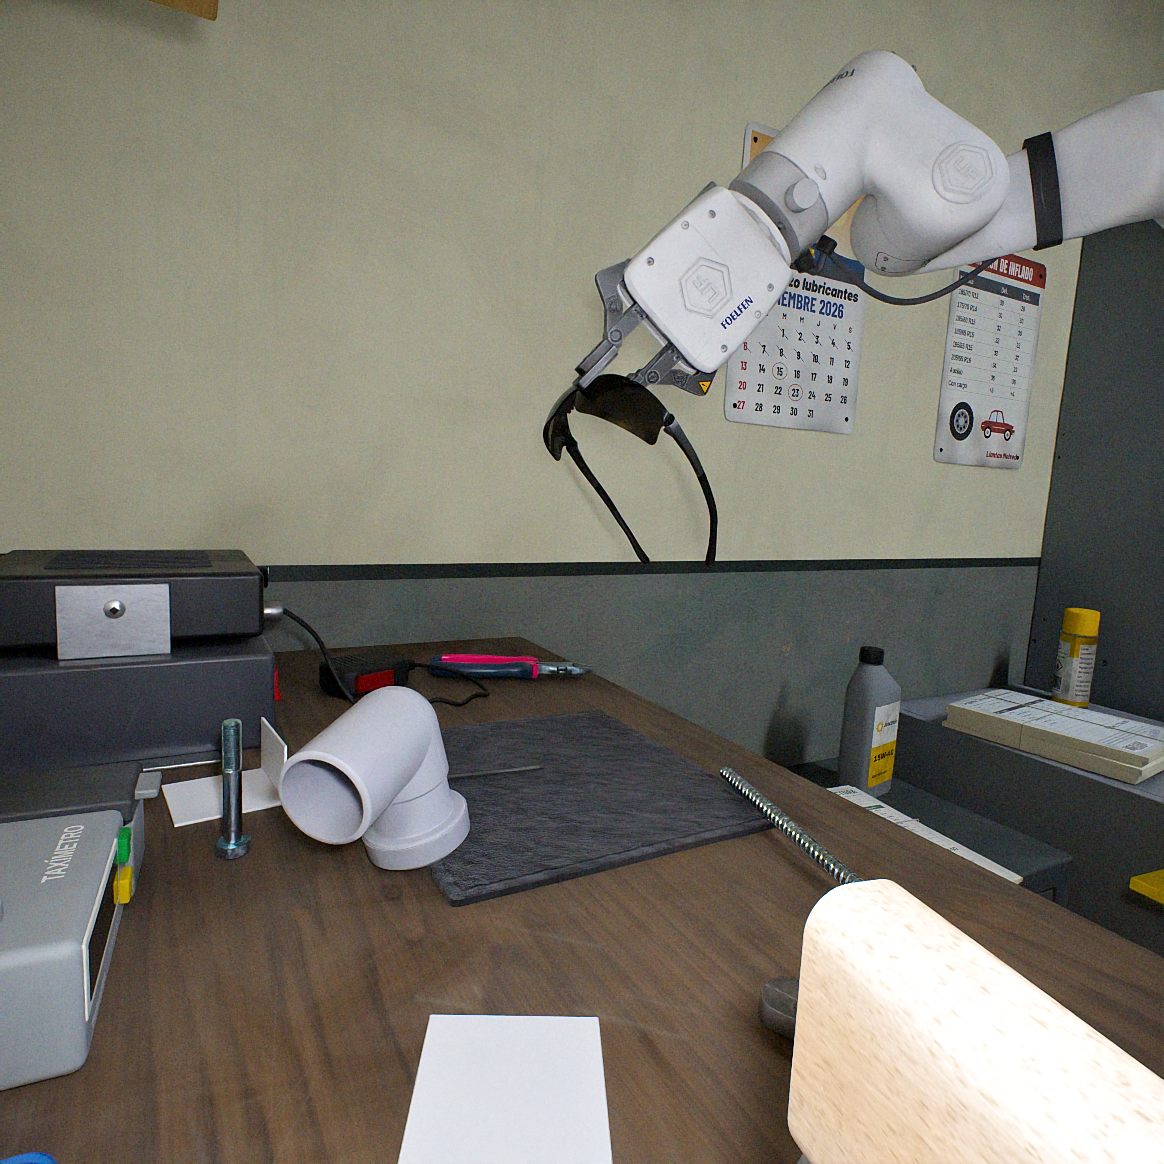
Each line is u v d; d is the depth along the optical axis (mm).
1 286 718
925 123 497
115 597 526
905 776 1401
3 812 339
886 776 1234
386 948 339
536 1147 241
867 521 1368
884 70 502
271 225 824
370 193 869
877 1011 108
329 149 842
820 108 513
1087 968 351
